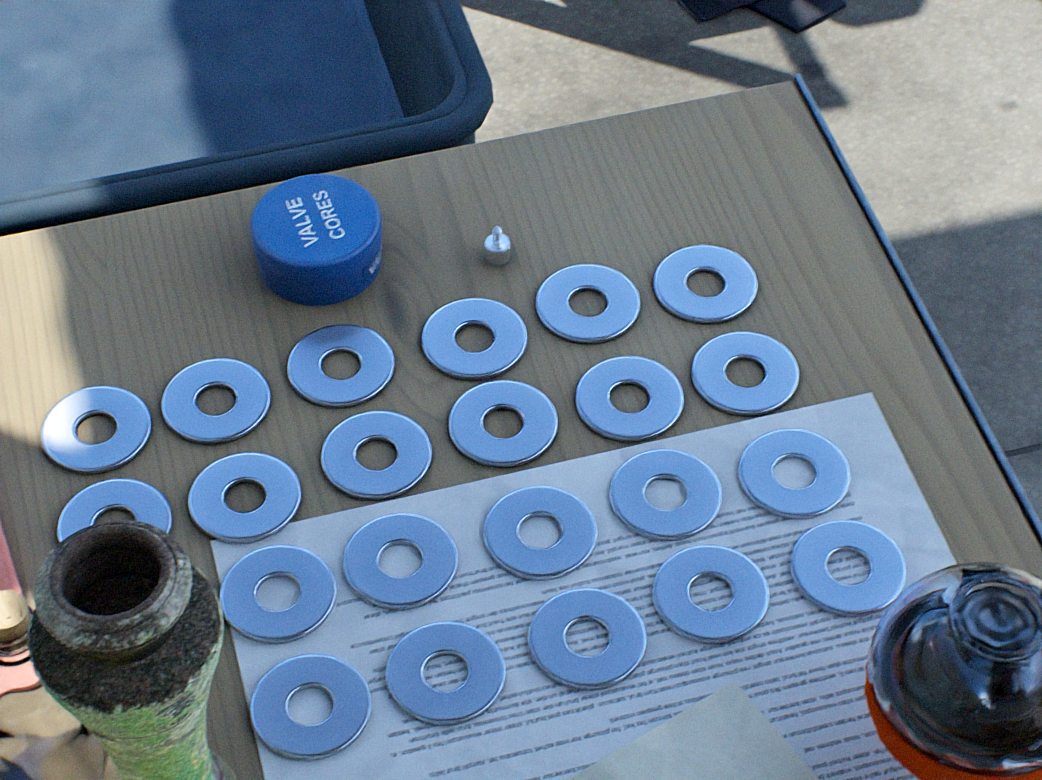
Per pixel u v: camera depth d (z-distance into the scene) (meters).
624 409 0.891
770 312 0.924
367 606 0.828
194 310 0.928
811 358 0.908
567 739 0.790
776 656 0.812
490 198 0.970
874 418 0.886
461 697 0.799
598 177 0.978
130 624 0.635
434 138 1.142
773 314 0.924
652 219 0.961
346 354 0.911
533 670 0.809
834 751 0.786
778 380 0.897
